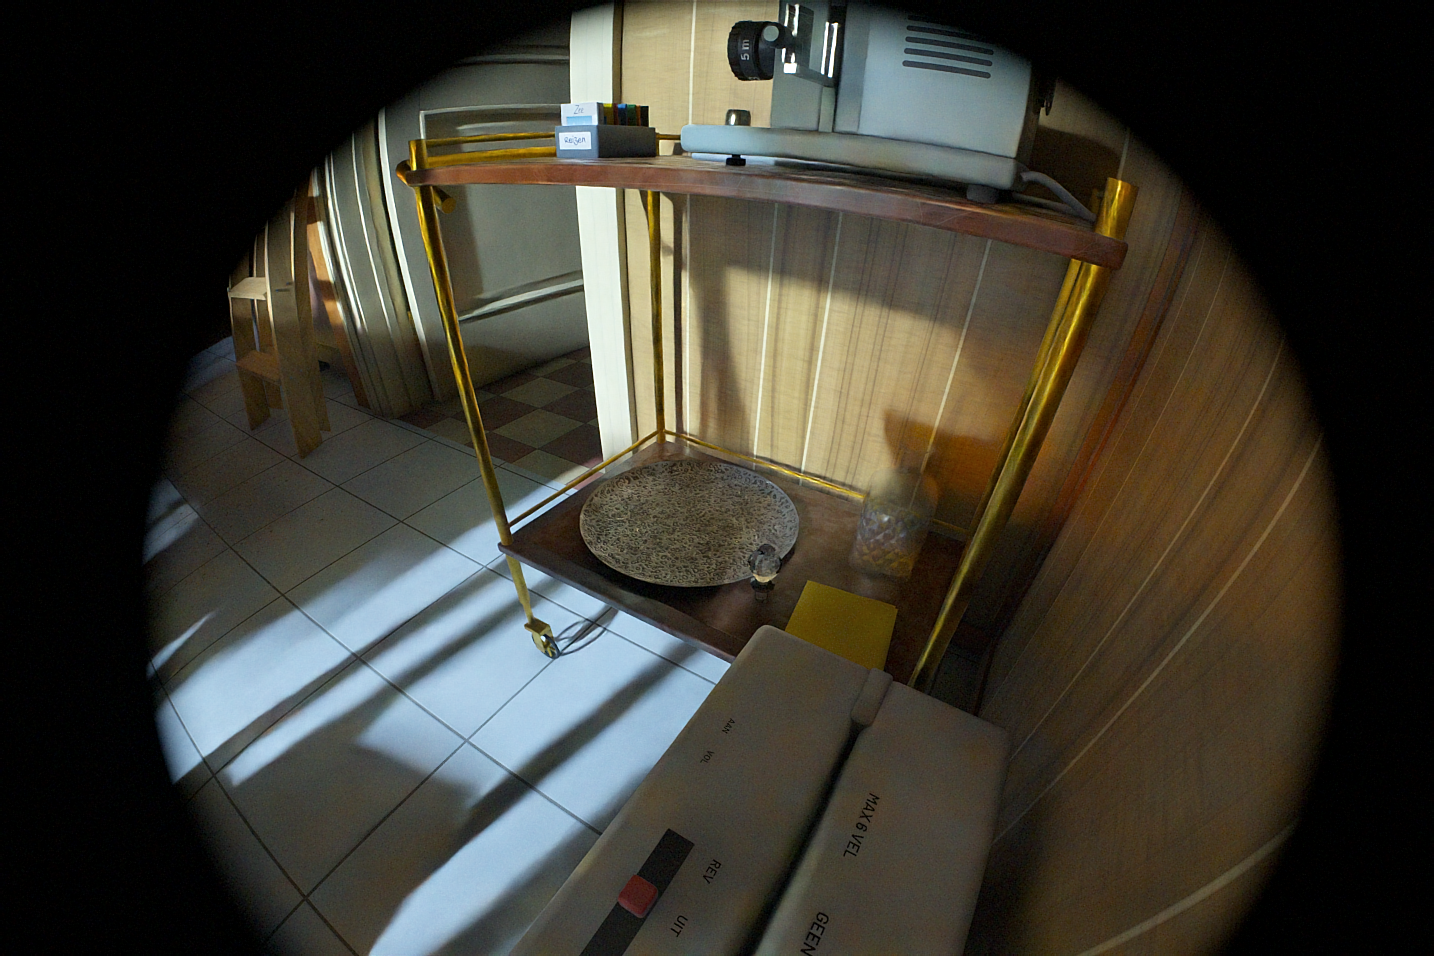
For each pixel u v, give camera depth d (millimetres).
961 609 433
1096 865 256
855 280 722
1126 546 425
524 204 1582
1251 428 258
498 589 1038
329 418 1564
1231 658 211
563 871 661
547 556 741
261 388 1473
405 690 845
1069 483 731
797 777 358
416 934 582
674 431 1051
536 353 1894
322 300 1547
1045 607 654
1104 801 281
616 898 293
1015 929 316
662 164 364
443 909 609
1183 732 229
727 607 688
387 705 820
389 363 1479
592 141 471
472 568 1078
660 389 935
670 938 279
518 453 1438
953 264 649
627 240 852
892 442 840
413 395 1582
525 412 1631
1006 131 284
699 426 1013
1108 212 237
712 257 802
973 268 640
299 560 1061
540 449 1460
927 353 734
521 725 817
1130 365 607
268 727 763
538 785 746
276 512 1184
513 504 1256
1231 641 216
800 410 888
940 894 304
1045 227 255
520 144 1463
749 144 358
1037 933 283
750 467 1010
